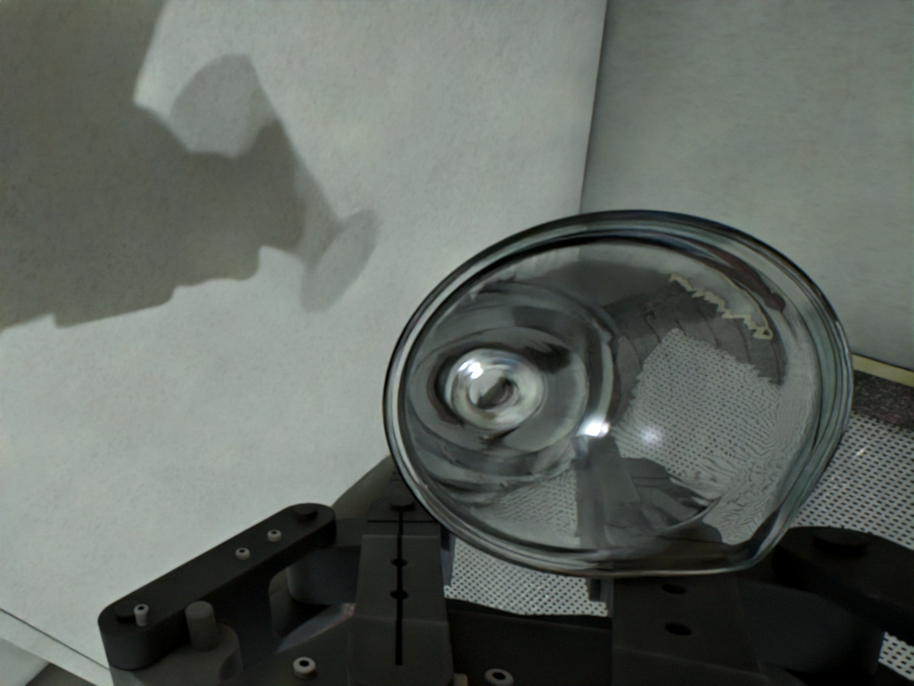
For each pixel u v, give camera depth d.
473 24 0.276
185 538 0.384
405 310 0.369
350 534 0.125
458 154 0.317
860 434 0.321
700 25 0.292
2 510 0.293
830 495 0.313
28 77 0.196
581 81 0.335
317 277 0.314
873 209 0.289
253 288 0.296
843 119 0.275
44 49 0.194
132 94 0.215
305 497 0.432
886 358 0.329
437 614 0.082
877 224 0.292
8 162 0.207
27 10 0.186
